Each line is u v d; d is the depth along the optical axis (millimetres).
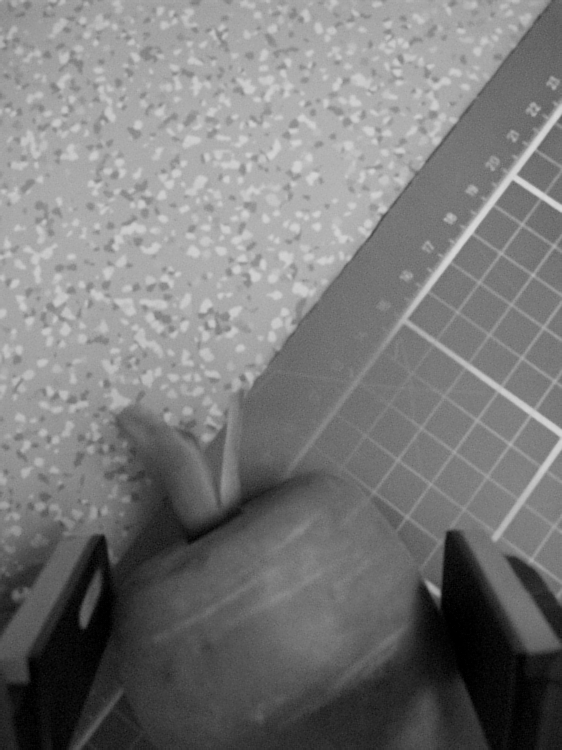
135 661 106
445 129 177
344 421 162
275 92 181
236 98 181
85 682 106
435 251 168
